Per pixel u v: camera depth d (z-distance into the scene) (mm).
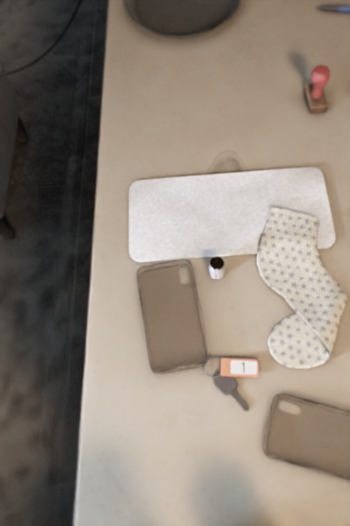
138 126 883
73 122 2089
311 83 880
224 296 739
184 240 778
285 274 744
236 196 806
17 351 1684
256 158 839
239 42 953
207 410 672
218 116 881
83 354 1665
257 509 619
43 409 1599
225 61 935
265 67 923
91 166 1985
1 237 1874
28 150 2038
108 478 644
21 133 2013
